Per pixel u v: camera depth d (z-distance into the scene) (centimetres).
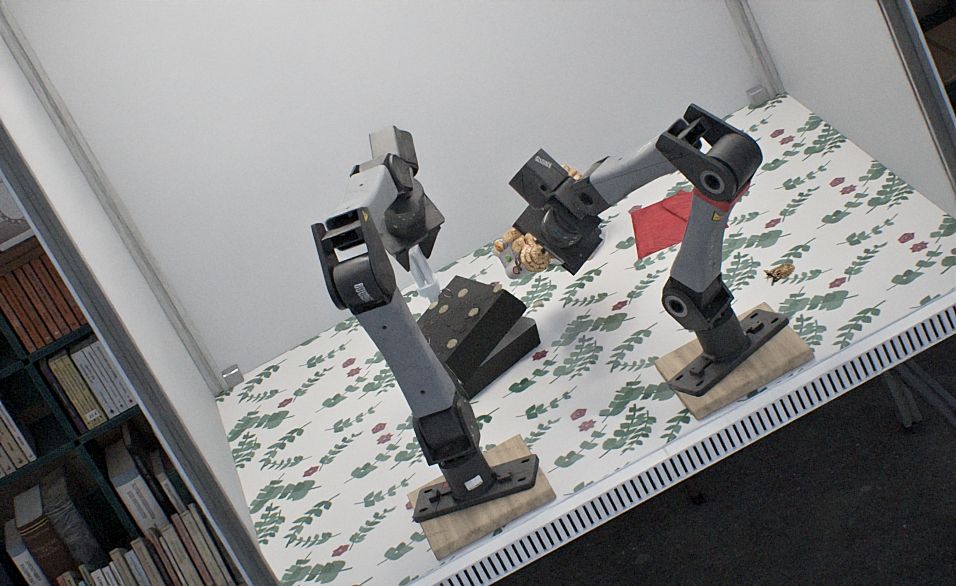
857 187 356.8
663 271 361.3
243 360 397.3
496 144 394.1
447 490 325.7
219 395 395.3
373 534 330.1
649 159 305.9
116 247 366.4
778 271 343.2
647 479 313.8
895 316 318.2
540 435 333.5
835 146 372.6
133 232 381.6
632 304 356.3
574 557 443.2
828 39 351.1
